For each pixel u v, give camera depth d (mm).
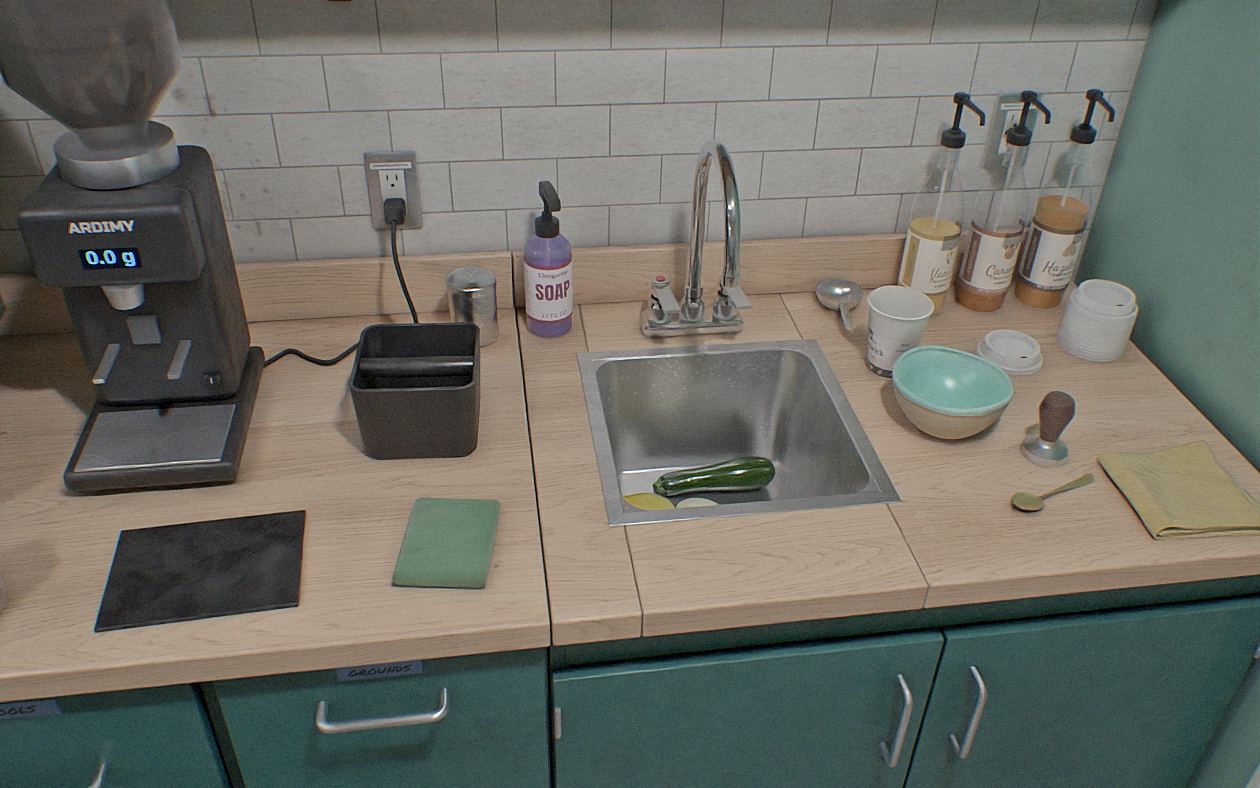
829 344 1557
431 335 1368
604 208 1562
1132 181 1601
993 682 1312
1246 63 1350
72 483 1210
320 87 1396
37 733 1097
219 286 1259
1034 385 1487
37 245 1121
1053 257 1602
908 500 1277
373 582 1138
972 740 1315
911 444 1367
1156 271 1558
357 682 1130
